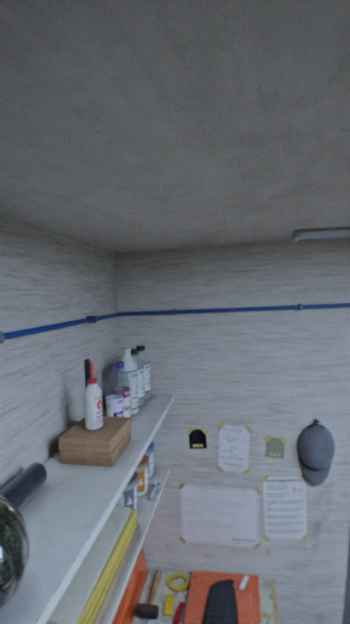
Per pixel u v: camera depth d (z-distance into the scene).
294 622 1.672
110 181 0.699
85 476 0.966
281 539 1.675
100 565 0.947
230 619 1.405
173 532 1.792
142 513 1.387
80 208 0.894
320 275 1.601
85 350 1.412
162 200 0.858
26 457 0.985
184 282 1.735
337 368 1.598
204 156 0.594
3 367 0.904
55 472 0.993
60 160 0.577
